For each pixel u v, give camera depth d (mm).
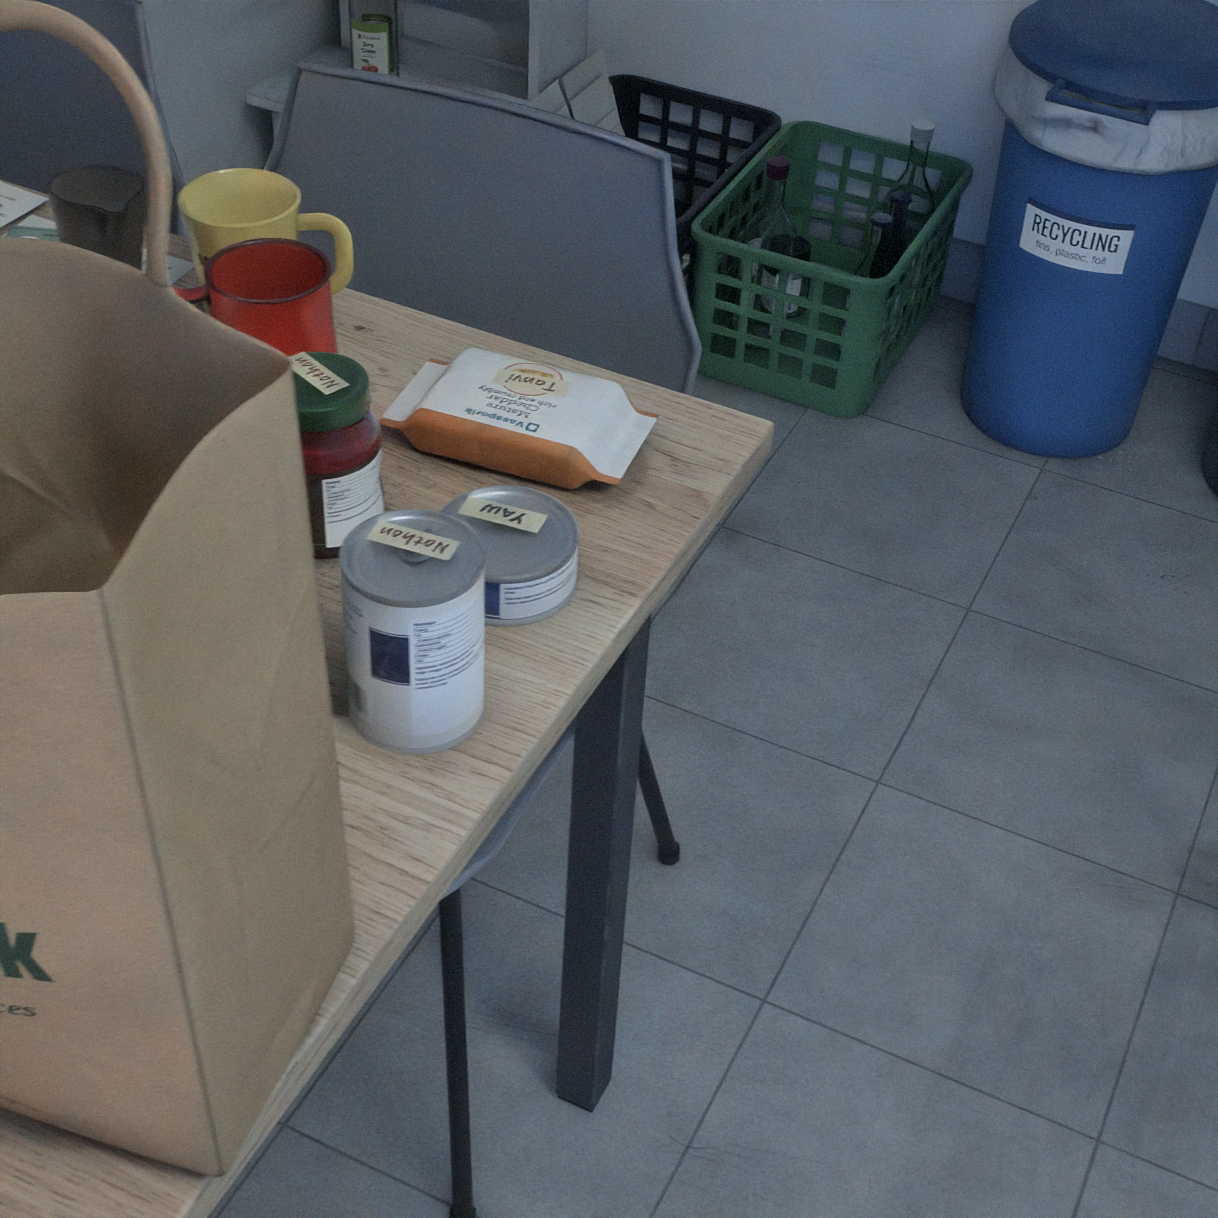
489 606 1038
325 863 796
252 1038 752
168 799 630
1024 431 2457
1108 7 2203
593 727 1338
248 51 2666
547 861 1882
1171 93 2093
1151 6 2211
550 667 1023
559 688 1010
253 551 666
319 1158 1607
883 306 2409
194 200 1236
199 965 684
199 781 658
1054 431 2442
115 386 744
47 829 622
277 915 752
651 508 1138
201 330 685
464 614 917
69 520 798
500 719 989
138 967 670
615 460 1147
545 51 2628
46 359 749
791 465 2432
